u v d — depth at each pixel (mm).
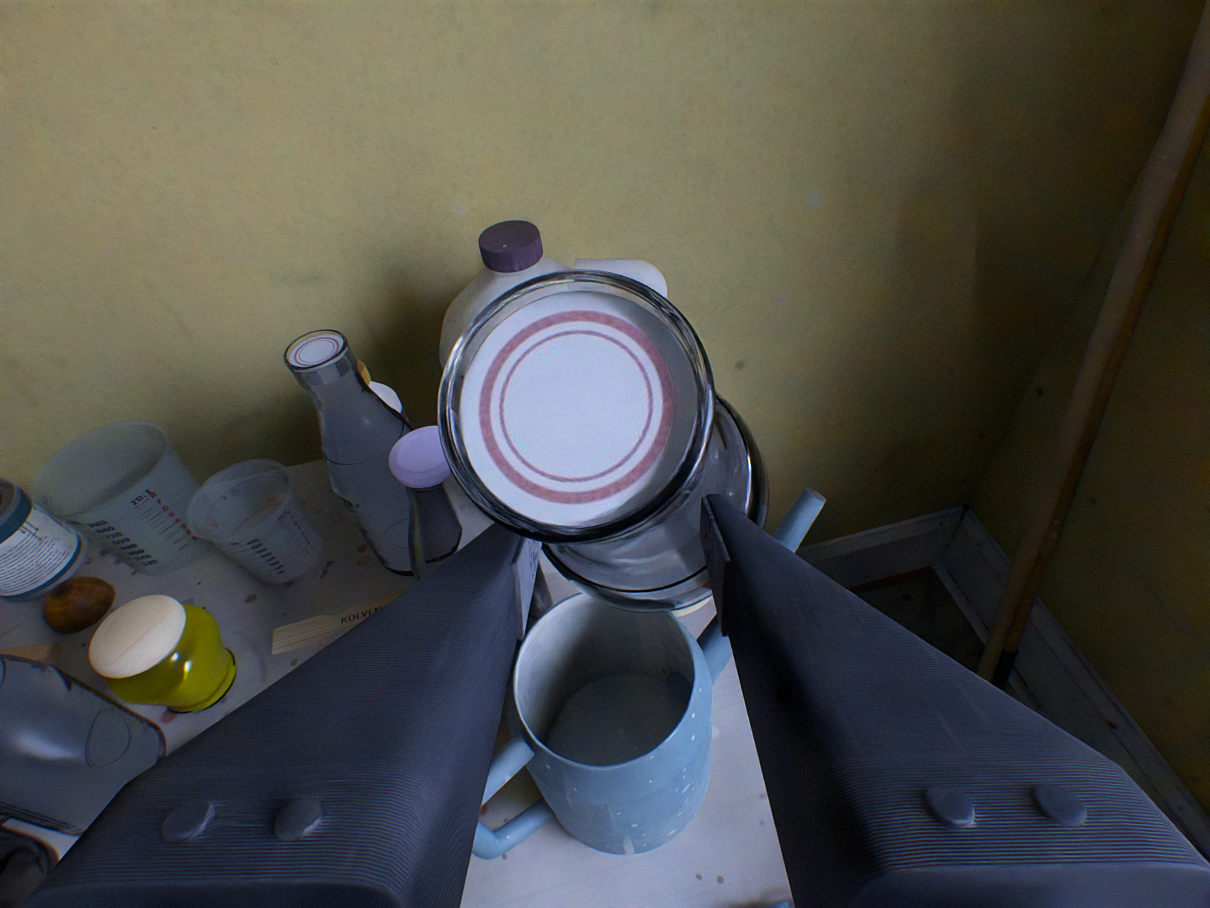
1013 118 704
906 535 1288
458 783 78
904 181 728
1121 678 1018
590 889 458
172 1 469
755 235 731
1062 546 1076
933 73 646
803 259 771
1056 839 60
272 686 84
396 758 71
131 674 492
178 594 653
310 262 630
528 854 475
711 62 588
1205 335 769
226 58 500
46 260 571
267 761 70
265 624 622
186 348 662
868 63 623
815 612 99
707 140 639
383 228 624
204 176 554
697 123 625
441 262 663
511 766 368
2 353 620
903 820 62
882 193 732
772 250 751
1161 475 868
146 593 657
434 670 86
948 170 732
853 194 724
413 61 532
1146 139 768
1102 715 1040
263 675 587
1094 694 1054
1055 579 1110
